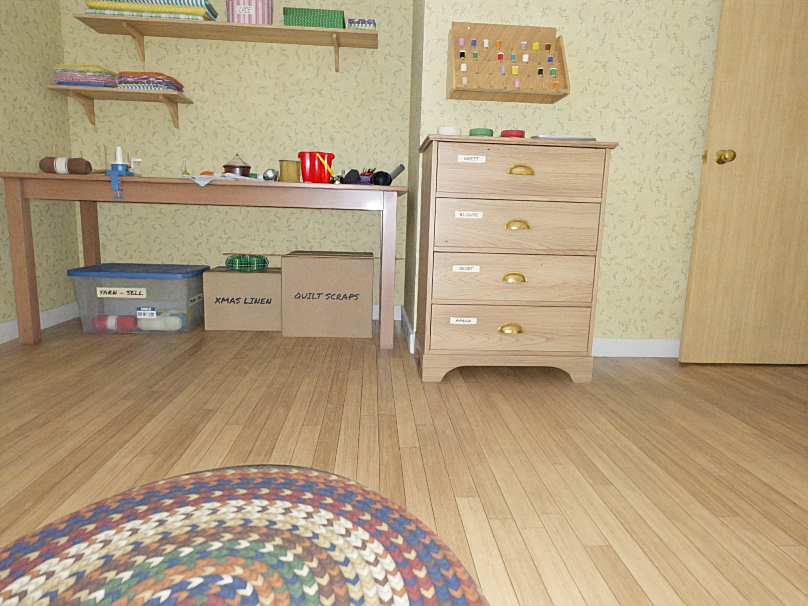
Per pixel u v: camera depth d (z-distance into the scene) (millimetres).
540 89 2065
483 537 1046
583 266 1978
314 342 2559
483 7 2181
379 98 2955
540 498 1199
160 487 1178
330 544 996
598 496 1215
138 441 1423
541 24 2208
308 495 1165
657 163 2343
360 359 2289
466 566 957
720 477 1326
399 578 909
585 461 1390
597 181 1926
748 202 2258
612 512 1151
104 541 983
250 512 1093
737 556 1012
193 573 905
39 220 2627
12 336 2425
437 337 1987
